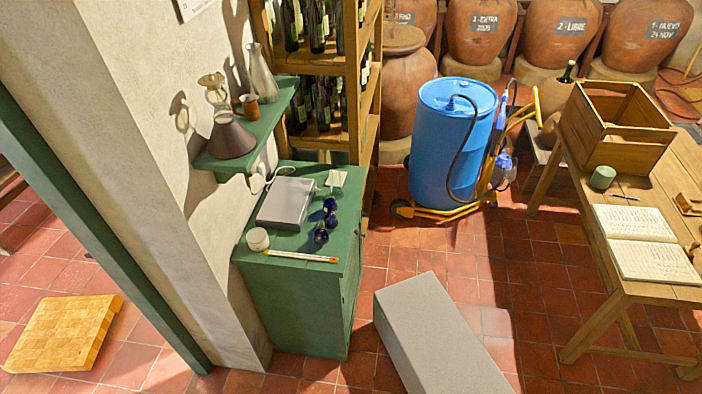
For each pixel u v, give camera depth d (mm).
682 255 1544
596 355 2049
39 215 2935
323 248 1481
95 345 2082
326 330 1820
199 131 1161
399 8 3872
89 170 1040
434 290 1984
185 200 1121
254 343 1813
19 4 716
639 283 1471
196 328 1732
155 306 1509
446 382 1646
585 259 2513
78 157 1008
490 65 4272
